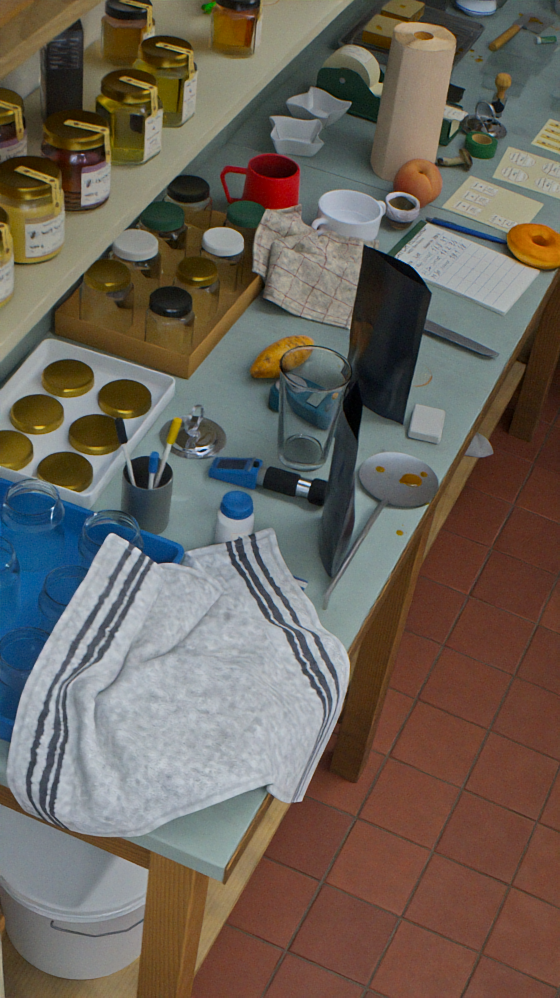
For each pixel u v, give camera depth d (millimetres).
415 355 1876
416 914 2646
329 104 2387
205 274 2006
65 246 1547
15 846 2191
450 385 2028
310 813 2750
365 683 2551
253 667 1716
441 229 2216
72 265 1529
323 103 2396
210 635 1762
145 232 2035
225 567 1832
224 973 2588
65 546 1853
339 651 1766
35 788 1672
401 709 2871
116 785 1630
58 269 1525
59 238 1514
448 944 2617
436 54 2077
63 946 2253
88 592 1678
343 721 2660
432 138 2226
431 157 2264
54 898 2148
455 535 3107
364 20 2582
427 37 2109
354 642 1786
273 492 1910
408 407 2001
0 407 1981
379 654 2476
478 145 2326
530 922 2639
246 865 2457
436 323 2100
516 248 2161
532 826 2741
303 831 2731
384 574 1840
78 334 2049
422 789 2779
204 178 2285
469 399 2013
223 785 1603
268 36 1811
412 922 2642
